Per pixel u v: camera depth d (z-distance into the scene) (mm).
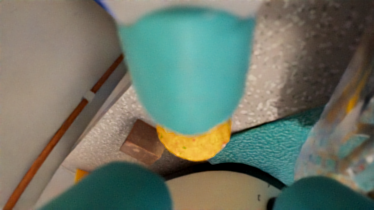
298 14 89
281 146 158
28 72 431
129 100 172
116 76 576
